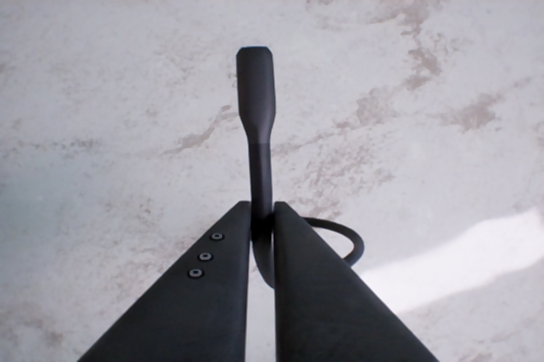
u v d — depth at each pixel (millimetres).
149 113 348
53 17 346
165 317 96
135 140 345
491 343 361
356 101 365
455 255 363
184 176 347
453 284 361
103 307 333
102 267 335
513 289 366
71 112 342
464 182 369
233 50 358
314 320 96
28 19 343
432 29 377
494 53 382
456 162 369
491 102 378
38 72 341
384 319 97
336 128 361
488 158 373
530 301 367
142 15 353
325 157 359
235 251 124
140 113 347
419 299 357
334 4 370
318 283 110
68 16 347
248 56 144
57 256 332
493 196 371
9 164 333
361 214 358
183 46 354
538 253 372
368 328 94
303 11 367
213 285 108
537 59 387
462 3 383
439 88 373
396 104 368
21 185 333
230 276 112
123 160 343
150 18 354
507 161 375
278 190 353
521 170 376
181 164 347
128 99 347
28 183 334
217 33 358
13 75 339
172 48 353
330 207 356
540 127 381
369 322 96
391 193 362
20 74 339
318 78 363
